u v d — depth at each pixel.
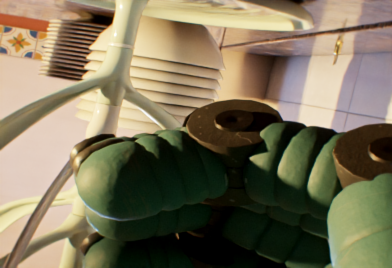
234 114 0.095
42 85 2.143
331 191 0.086
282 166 0.089
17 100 2.140
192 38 0.734
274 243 0.123
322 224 0.106
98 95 0.551
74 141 2.179
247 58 1.356
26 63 2.128
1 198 2.174
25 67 2.129
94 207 0.091
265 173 0.090
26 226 0.465
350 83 0.941
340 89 0.973
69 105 2.162
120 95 0.550
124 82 0.548
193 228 0.127
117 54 0.543
